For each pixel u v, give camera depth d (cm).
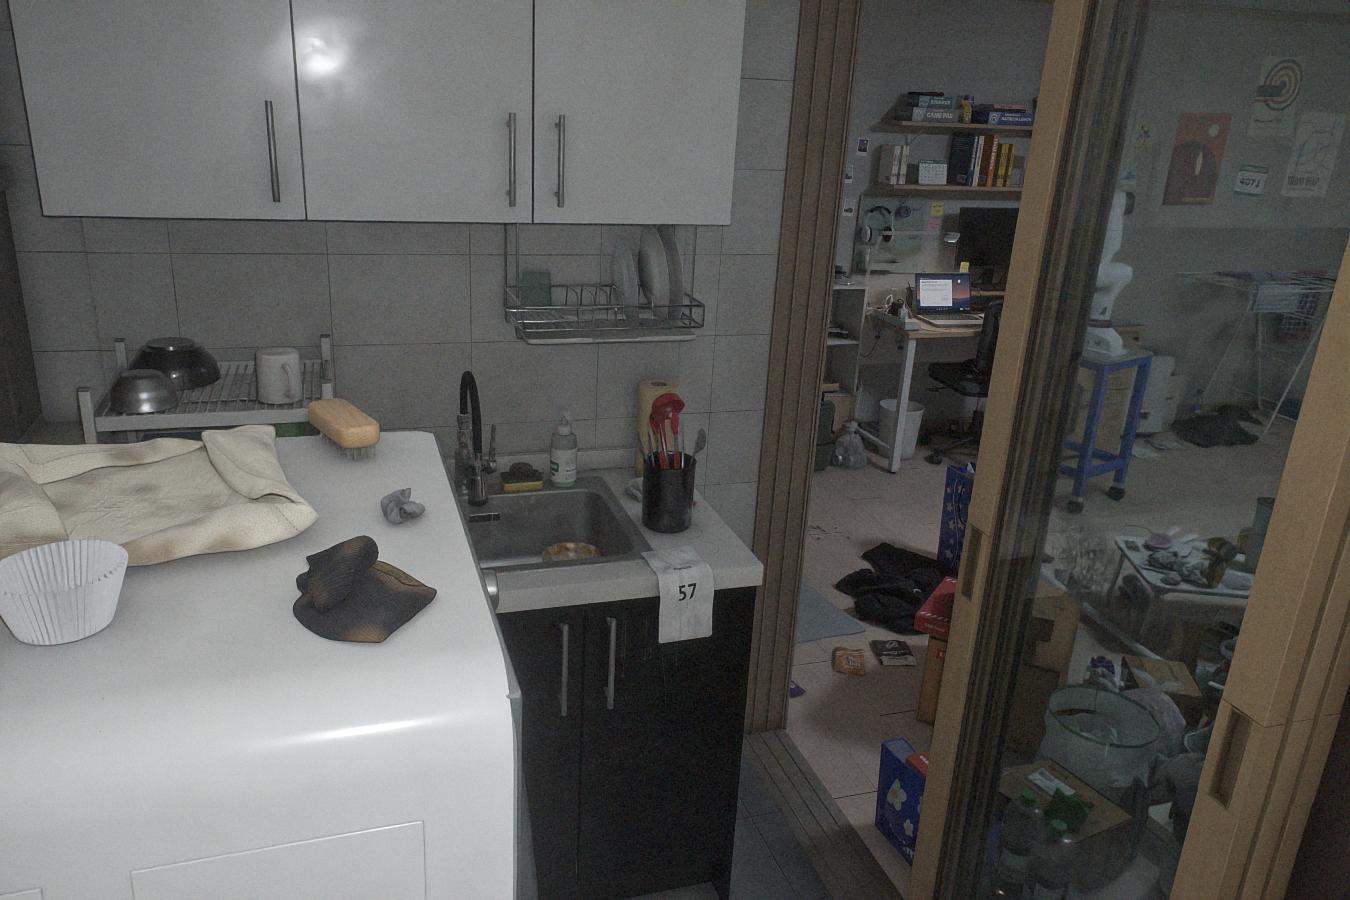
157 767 53.3
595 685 205.1
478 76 186.4
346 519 77.8
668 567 201.5
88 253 202.9
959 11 504.1
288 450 91.1
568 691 203.6
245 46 173.6
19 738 52.4
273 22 173.7
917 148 521.7
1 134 192.6
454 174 190.8
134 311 208.8
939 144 524.7
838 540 429.4
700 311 247.7
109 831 52.9
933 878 200.7
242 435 84.7
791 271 251.6
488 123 189.6
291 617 63.6
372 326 224.3
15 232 198.5
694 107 200.5
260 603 65.0
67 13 164.7
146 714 54.4
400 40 180.5
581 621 199.1
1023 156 526.7
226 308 213.9
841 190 248.1
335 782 56.1
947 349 559.3
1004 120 509.7
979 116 513.0
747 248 246.0
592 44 190.7
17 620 58.3
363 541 65.7
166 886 54.8
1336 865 134.7
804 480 273.4
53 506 70.5
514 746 59.7
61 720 53.4
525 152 193.4
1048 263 160.4
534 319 221.1
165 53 170.5
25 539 66.4
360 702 57.1
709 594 202.3
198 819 54.2
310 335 220.9
